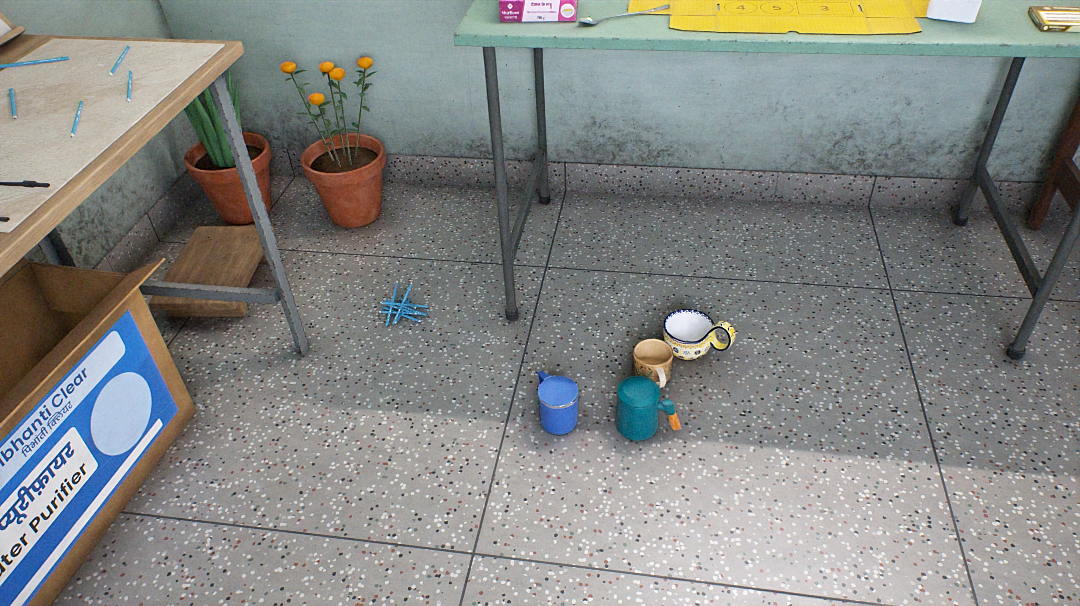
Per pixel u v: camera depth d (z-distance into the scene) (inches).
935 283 81.85
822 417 68.87
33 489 55.67
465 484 65.06
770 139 90.04
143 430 65.91
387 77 92.79
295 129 99.47
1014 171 87.92
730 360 74.63
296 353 77.96
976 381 71.33
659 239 89.78
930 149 87.79
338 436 69.59
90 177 45.42
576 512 62.55
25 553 55.69
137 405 64.85
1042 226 88.47
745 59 84.67
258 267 89.00
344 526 62.51
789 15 59.80
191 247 86.68
